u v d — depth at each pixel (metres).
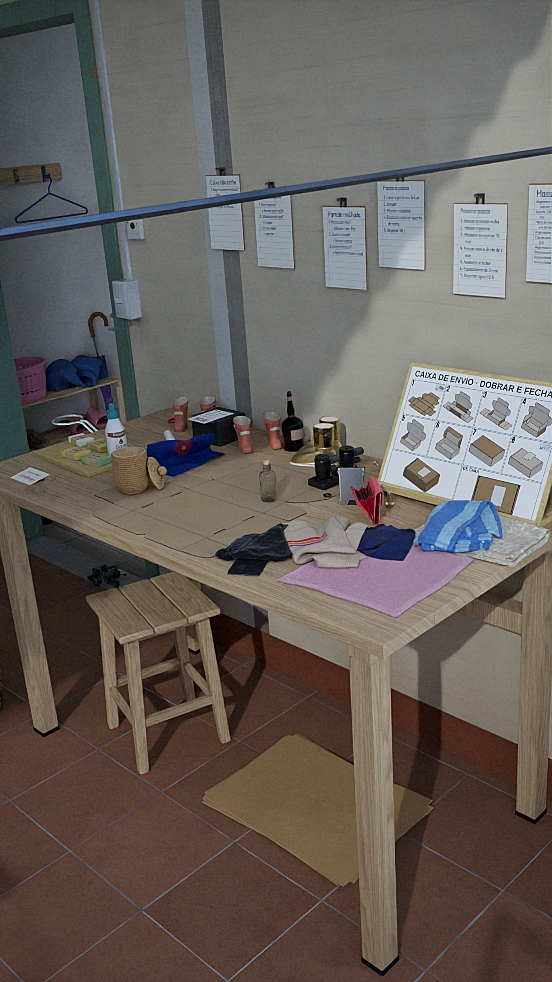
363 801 1.891
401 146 2.211
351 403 2.572
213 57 2.543
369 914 1.994
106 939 2.174
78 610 3.684
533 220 2.027
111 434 2.633
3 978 2.093
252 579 1.925
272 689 3.081
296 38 2.330
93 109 2.947
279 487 2.387
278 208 2.535
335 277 2.466
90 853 2.437
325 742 2.801
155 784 2.675
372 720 1.796
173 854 2.413
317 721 2.901
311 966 2.066
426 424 2.255
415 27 2.092
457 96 2.071
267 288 2.665
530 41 1.920
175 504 2.329
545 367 2.122
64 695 3.132
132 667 2.618
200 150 2.686
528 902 2.189
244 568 1.958
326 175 2.394
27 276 4.614
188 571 2.011
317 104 2.346
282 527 2.103
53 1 2.924
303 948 2.113
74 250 4.767
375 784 1.849
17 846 2.480
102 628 2.794
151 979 2.063
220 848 2.422
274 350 2.721
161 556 2.067
